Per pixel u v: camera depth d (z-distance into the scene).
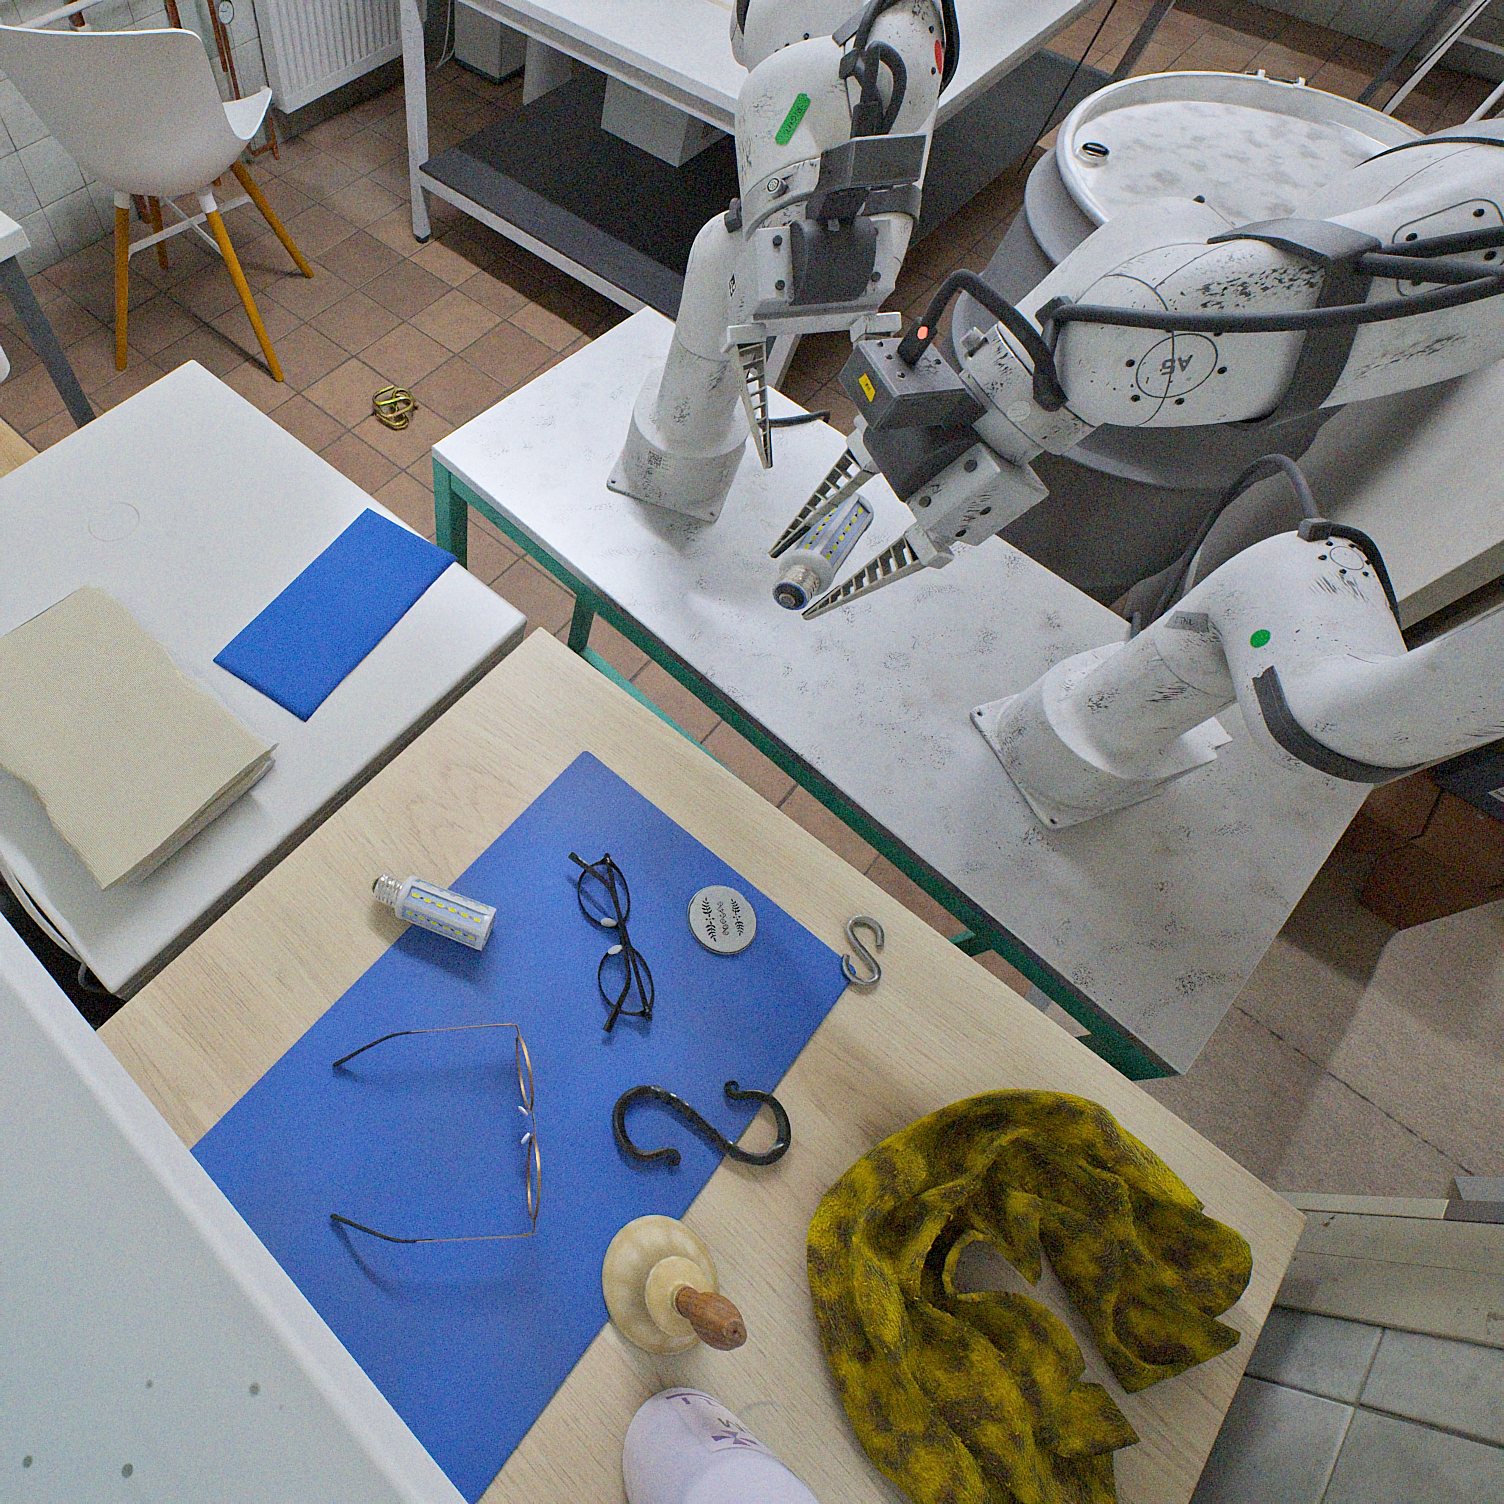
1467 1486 0.461
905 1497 0.530
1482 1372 0.493
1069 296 0.399
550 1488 0.532
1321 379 0.341
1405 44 2.730
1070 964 0.686
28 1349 0.111
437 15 2.956
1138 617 0.840
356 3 2.609
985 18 1.761
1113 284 0.369
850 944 0.691
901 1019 0.664
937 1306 0.570
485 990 0.671
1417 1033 1.511
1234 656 0.551
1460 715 0.435
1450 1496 0.464
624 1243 0.582
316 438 2.191
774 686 0.808
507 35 2.861
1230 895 0.713
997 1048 0.654
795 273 0.533
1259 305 0.337
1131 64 2.516
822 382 2.291
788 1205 0.604
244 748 0.769
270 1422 0.107
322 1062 0.646
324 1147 0.619
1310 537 0.535
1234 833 0.739
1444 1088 1.469
